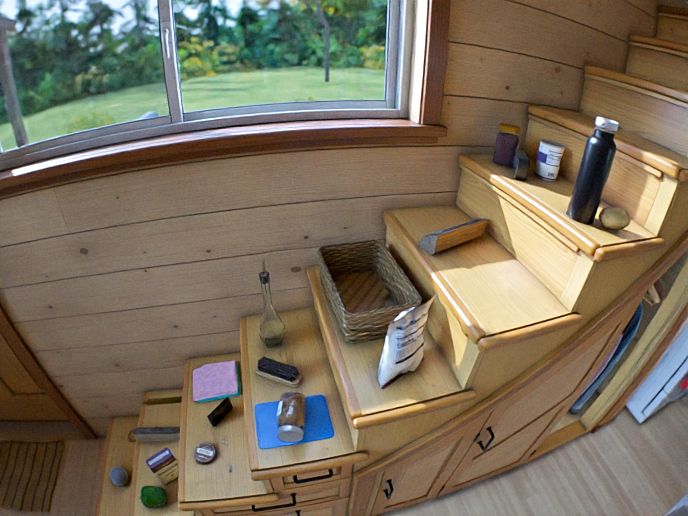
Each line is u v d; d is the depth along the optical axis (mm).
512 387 824
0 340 1185
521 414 1022
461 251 945
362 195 1111
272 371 1018
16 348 1087
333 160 1023
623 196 758
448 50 893
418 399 772
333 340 929
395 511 1322
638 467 1305
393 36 951
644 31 919
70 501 1201
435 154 1082
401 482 1104
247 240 1108
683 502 1054
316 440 875
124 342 1221
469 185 1100
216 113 976
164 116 917
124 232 985
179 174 935
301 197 1068
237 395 1201
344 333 897
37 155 841
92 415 1425
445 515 1289
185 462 968
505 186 890
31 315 1048
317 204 1094
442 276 849
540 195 825
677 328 1083
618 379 1325
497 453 1206
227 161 950
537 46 920
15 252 905
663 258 724
